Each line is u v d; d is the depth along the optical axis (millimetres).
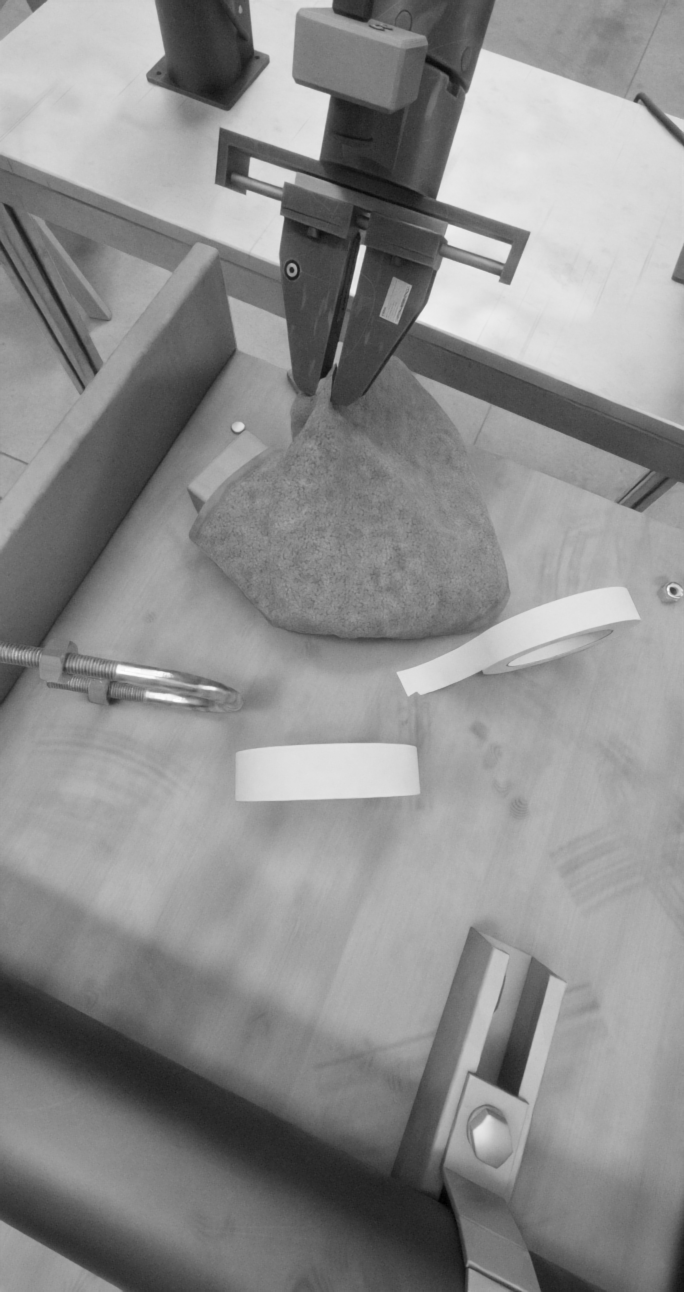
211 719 326
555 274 439
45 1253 247
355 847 308
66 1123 186
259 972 286
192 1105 202
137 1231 175
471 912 301
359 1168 208
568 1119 273
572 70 1995
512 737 332
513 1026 282
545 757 330
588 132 497
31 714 321
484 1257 190
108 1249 174
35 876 295
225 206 443
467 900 302
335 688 336
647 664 352
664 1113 276
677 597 358
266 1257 176
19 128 459
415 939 295
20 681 327
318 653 342
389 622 309
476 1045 246
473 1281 182
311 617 299
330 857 306
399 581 312
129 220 457
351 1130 267
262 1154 196
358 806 315
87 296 1449
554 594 364
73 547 324
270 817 311
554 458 1454
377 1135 267
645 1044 285
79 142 457
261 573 314
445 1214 205
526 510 383
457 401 1496
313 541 291
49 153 451
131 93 480
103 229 477
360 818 313
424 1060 278
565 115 503
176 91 483
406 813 315
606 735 336
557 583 367
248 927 293
